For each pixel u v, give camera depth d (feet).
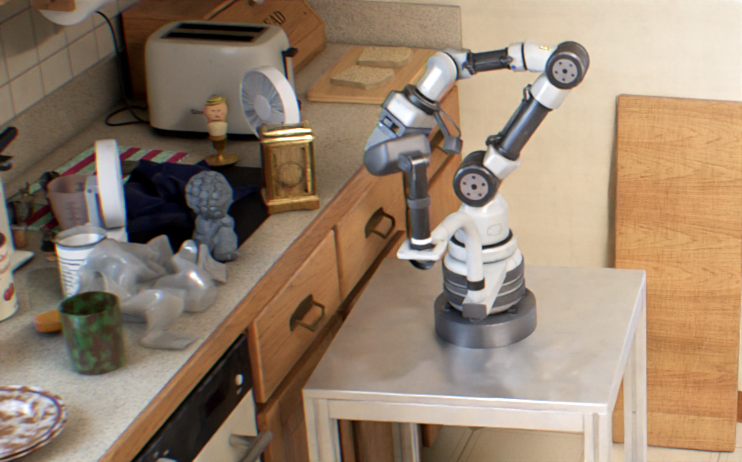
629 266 12.558
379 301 9.723
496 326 9.173
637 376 10.347
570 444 12.961
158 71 10.362
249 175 9.985
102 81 10.848
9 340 8.052
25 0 9.949
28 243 9.066
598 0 12.035
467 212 9.046
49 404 7.350
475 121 12.557
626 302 9.770
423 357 9.113
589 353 9.191
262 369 8.915
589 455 8.817
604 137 12.475
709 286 12.521
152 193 9.591
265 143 9.288
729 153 12.229
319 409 8.819
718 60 12.106
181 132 10.504
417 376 8.919
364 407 8.801
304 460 9.644
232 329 8.313
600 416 8.712
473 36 12.275
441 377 8.914
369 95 11.163
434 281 9.978
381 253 10.922
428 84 8.803
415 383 8.850
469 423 8.796
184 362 7.885
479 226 9.056
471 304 8.665
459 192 9.009
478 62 8.744
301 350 9.466
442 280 9.993
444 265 9.230
